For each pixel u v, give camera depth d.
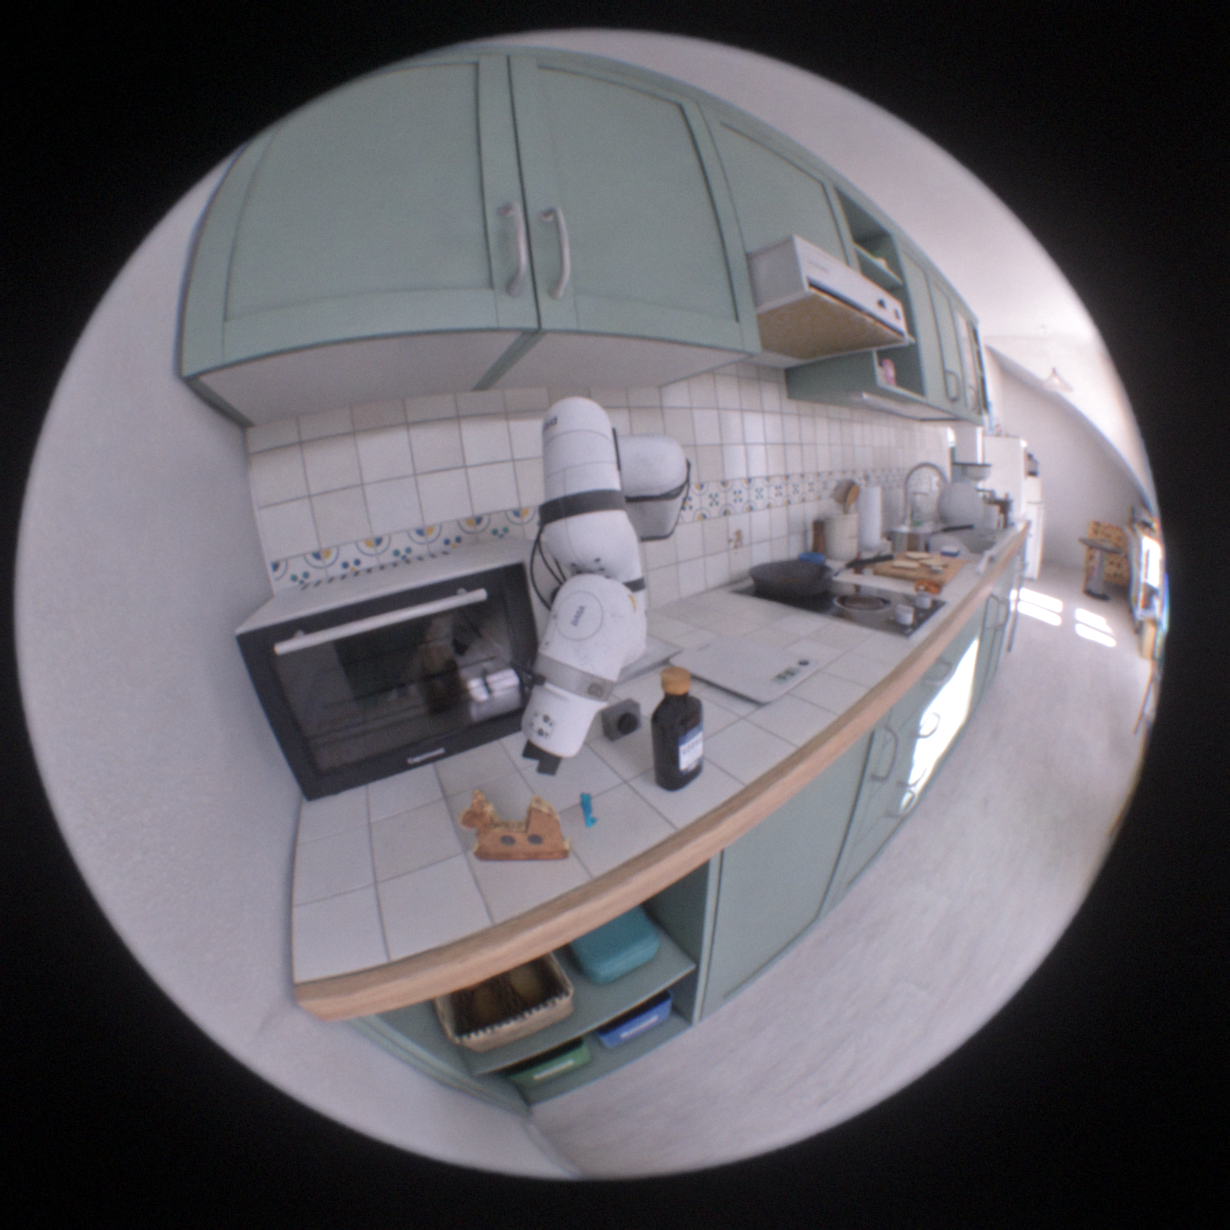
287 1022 0.165
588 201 0.458
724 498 1.112
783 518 1.258
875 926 0.831
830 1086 0.401
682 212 0.533
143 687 0.203
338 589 0.505
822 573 1.073
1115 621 1.729
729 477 1.107
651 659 0.744
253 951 0.196
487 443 0.779
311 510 0.646
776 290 0.595
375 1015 0.258
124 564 0.201
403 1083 0.243
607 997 0.498
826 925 0.895
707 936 0.498
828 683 0.595
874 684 0.564
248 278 0.290
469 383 0.676
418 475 0.729
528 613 0.527
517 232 0.386
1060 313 1.251
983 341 2.719
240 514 0.522
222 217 0.225
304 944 0.254
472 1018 0.440
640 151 0.467
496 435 0.784
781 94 0.580
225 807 0.273
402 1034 0.278
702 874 0.459
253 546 0.569
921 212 1.121
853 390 0.991
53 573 0.103
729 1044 0.631
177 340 0.273
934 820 1.110
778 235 0.647
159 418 0.259
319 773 0.433
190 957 0.115
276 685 0.391
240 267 0.279
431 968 0.251
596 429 0.408
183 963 0.102
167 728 0.223
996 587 1.125
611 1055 0.581
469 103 0.318
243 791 0.322
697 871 0.468
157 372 0.239
